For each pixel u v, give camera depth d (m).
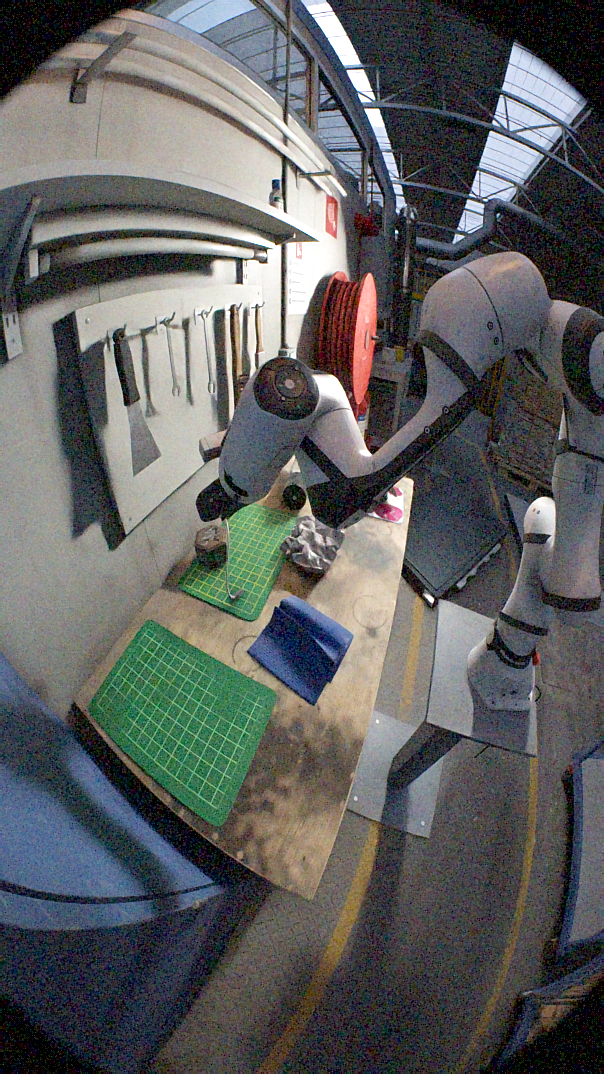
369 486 0.323
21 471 0.299
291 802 0.388
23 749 0.155
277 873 0.310
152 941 0.111
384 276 2.541
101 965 0.053
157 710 0.476
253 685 0.527
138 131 0.199
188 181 0.223
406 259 2.549
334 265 1.215
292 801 0.389
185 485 0.705
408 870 0.812
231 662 0.561
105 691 0.485
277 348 0.951
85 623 0.481
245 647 0.586
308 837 0.350
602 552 2.192
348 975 0.515
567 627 1.482
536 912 0.444
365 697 0.513
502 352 0.243
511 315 0.204
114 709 0.463
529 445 2.837
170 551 0.706
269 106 0.389
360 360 1.288
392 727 1.267
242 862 0.319
